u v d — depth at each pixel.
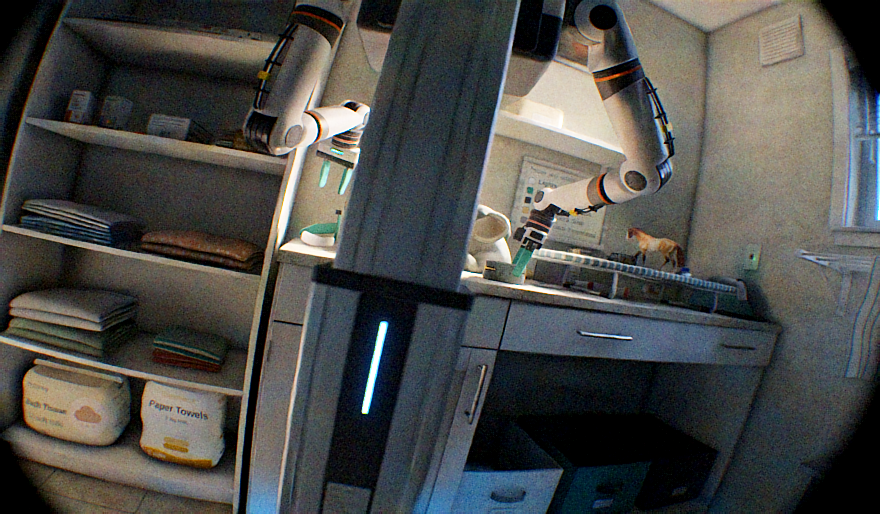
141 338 1.187
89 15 0.940
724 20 1.621
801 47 1.238
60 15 0.824
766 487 1.080
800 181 1.256
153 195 1.248
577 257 1.106
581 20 0.629
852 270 0.952
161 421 1.039
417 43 0.437
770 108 1.409
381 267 0.439
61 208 0.908
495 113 0.440
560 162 1.601
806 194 1.227
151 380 1.061
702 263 1.679
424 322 0.425
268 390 0.842
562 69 1.584
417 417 0.426
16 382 0.944
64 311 0.916
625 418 1.648
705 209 1.714
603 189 0.860
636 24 1.666
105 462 0.938
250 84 1.299
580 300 0.997
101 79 1.146
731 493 1.201
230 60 1.101
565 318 0.996
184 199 1.275
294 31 0.638
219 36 0.949
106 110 0.974
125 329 1.118
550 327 0.988
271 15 1.294
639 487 1.197
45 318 0.902
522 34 0.540
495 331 0.954
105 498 0.892
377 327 0.423
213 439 1.079
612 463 1.365
